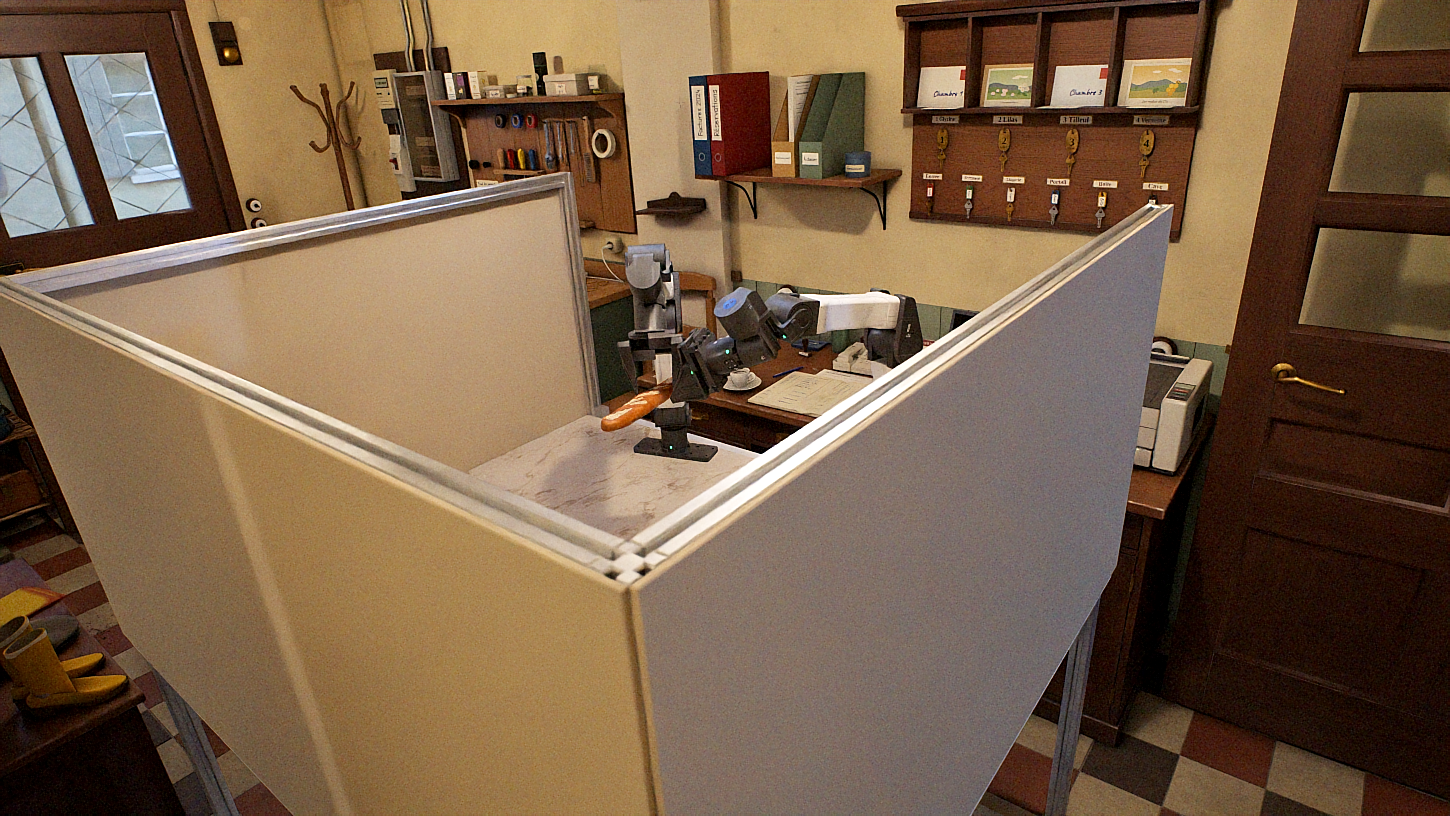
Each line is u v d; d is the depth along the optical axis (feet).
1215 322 7.389
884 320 4.635
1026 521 3.017
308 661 2.511
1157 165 7.192
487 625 1.636
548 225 6.507
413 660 1.954
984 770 3.313
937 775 2.807
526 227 6.344
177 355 2.587
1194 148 7.023
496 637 1.629
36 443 11.245
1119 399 3.863
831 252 9.642
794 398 8.451
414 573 1.771
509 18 11.567
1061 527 3.474
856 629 2.004
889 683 2.259
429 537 1.661
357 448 1.854
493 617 1.606
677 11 9.592
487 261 6.129
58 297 4.135
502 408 6.527
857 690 2.090
